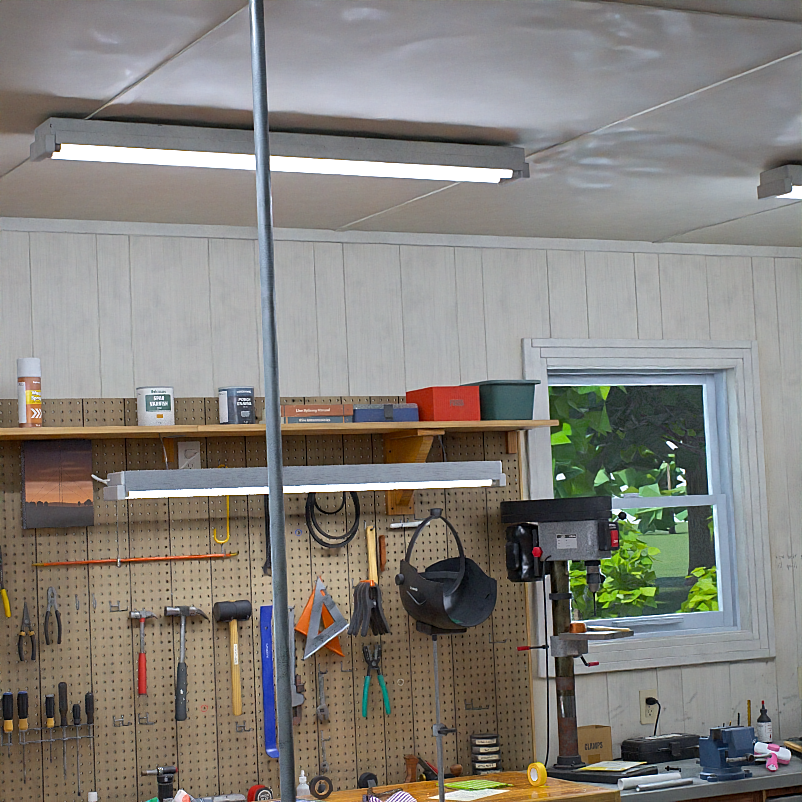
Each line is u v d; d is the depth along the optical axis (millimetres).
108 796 5361
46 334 5409
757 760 5894
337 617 5686
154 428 5236
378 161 4433
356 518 5728
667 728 6300
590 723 6160
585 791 5337
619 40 3700
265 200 2238
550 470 6159
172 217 5501
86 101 4009
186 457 5542
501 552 6026
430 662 5873
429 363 5990
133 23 3422
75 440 5357
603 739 6062
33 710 5274
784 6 3509
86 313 5470
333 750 5693
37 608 5305
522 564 5887
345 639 5743
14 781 5233
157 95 3983
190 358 5610
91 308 5478
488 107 4240
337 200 5342
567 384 6345
